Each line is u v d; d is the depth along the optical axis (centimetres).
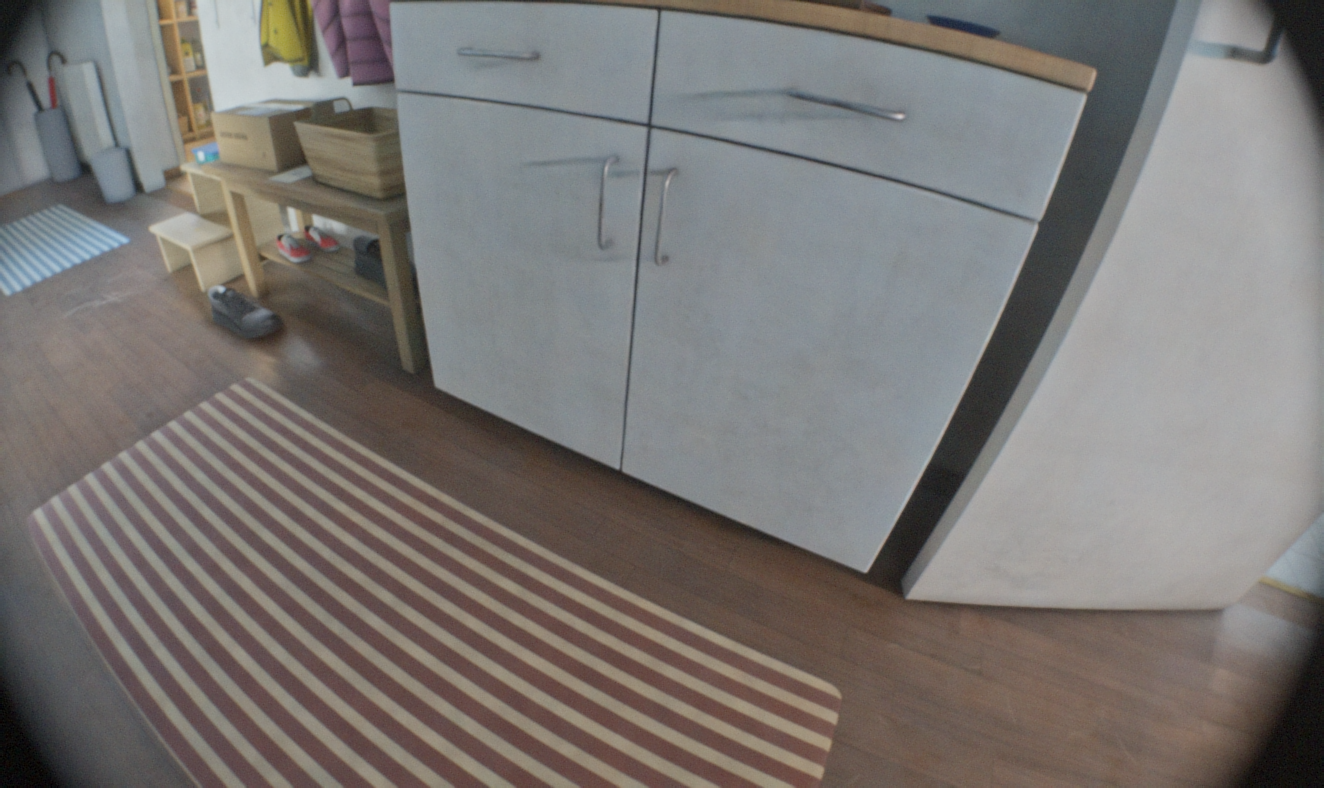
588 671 79.4
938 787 66.9
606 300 88.1
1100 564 84.0
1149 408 64.7
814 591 95.1
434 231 98.4
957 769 68.9
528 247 90.0
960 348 65.7
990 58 48.6
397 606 84.3
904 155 58.0
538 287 93.4
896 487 80.2
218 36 156.4
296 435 113.3
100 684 62.6
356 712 69.2
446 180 90.9
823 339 74.2
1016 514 78.7
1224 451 66.9
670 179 70.1
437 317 110.3
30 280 159.8
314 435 114.1
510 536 98.8
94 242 189.8
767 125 63.5
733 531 105.3
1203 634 85.9
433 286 106.1
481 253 95.6
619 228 80.3
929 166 57.3
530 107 77.4
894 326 68.5
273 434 112.6
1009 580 88.3
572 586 91.6
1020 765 68.7
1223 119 43.0
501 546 96.8
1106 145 73.3
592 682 78.0
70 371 121.3
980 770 68.6
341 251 157.7
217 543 87.9
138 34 217.5
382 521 97.9
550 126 76.8
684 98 66.3
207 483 98.6
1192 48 40.1
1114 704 75.7
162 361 129.9
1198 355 59.0
